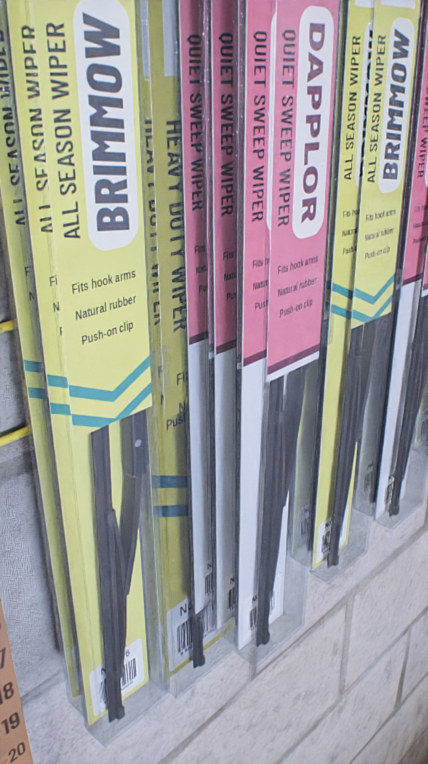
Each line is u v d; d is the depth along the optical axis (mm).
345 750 1086
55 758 572
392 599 1038
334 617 902
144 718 650
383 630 1050
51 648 531
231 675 747
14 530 471
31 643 514
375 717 1145
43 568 501
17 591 489
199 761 753
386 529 942
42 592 507
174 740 701
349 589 910
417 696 1292
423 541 1062
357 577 918
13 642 500
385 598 1016
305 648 865
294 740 927
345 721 1046
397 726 1256
